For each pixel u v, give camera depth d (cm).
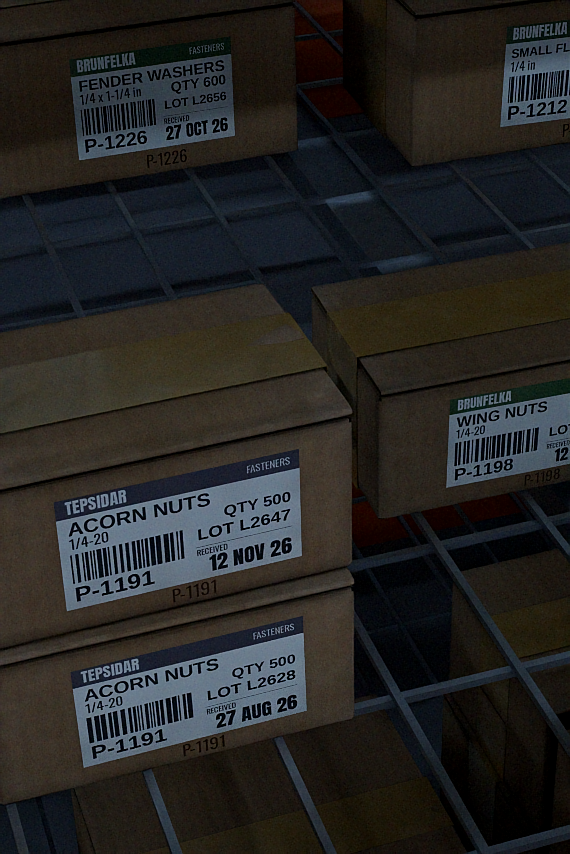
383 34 126.6
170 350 74.0
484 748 130.1
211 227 169.3
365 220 121.3
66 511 67.9
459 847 115.5
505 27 122.3
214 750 76.8
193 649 73.1
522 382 88.8
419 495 90.7
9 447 68.4
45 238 118.6
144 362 73.2
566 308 92.4
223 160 127.6
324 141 132.4
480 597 127.1
